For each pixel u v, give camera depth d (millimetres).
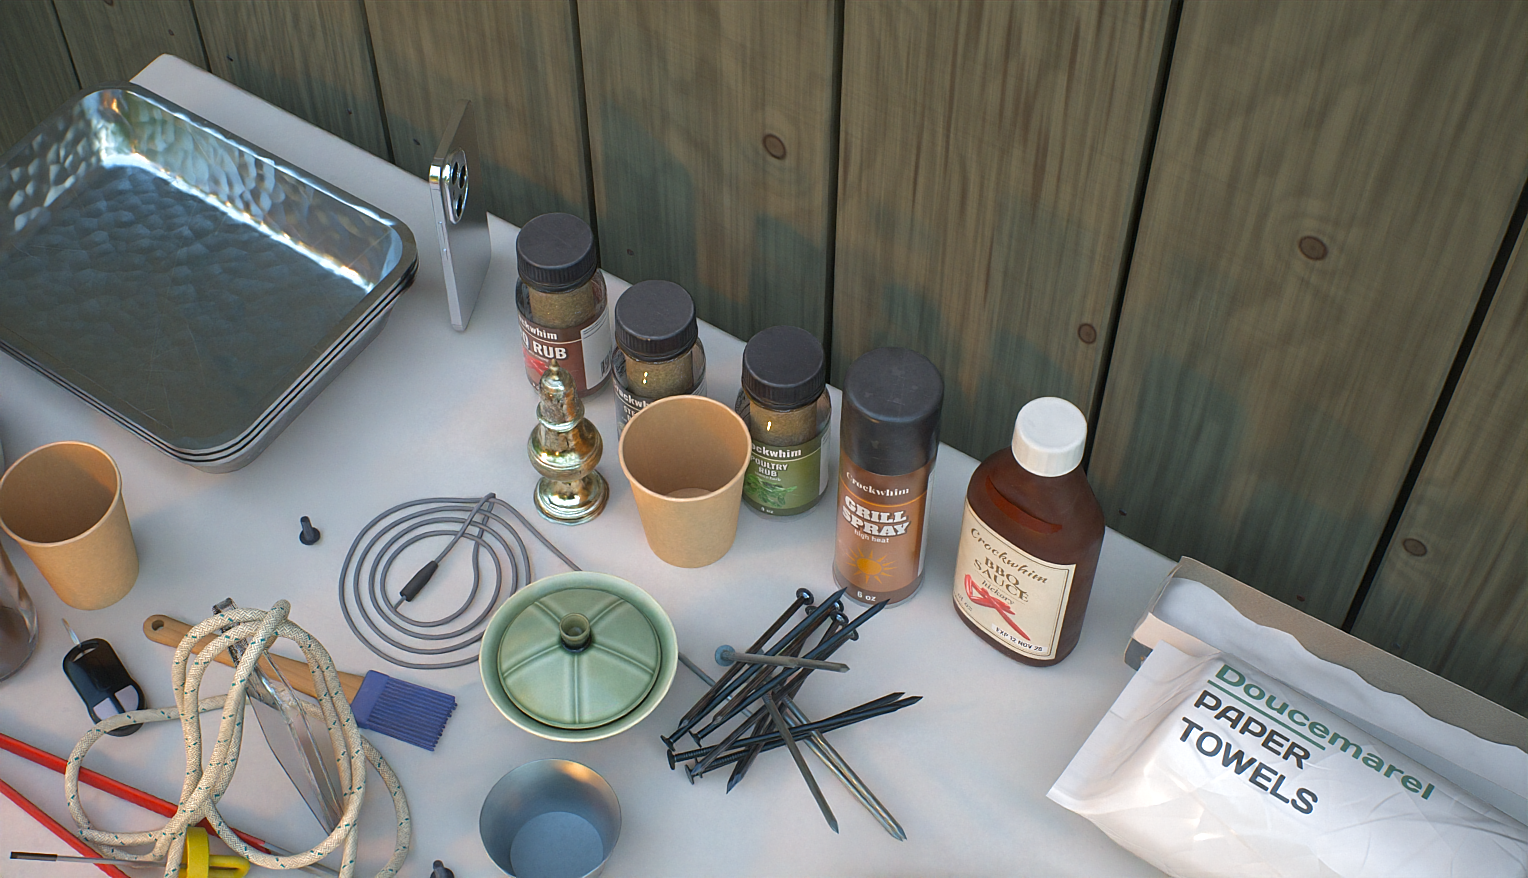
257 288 1407
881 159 1259
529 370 1347
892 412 1117
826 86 1241
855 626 1183
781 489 1271
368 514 1310
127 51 1730
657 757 1204
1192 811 1066
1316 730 1069
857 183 1289
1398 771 1056
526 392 1370
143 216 1450
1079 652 1246
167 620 1252
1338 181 1054
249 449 1304
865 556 1223
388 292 1338
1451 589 1226
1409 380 1124
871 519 1191
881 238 1314
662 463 1288
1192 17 1034
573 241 1268
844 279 1368
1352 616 1333
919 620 1261
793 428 1237
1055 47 1106
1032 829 1174
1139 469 1326
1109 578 1278
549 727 1153
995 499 1144
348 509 1313
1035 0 1090
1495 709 1156
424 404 1364
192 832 1127
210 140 1429
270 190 1419
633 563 1287
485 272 1428
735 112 1309
